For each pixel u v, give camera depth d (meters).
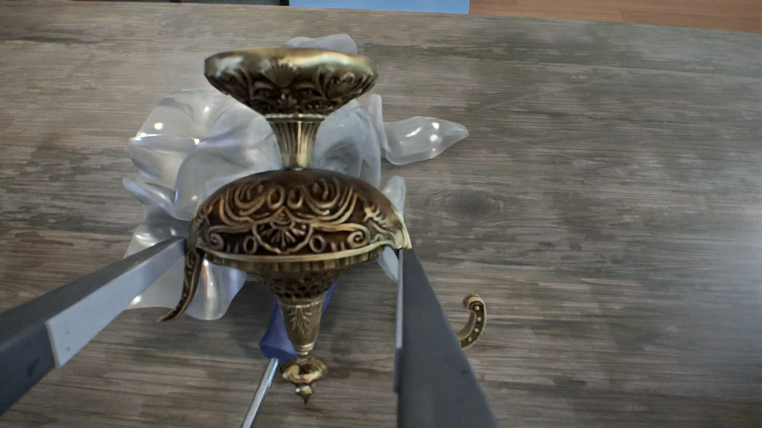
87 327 0.103
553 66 0.393
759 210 0.293
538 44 0.414
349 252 0.125
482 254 0.273
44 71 0.395
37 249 0.277
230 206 0.123
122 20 0.447
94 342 0.240
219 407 0.219
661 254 0.272
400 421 0.068
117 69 0.395
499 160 0.322
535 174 0.314
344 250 0.124
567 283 0.261
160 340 0.240
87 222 0.290
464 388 0.075
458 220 0.289
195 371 0.230
